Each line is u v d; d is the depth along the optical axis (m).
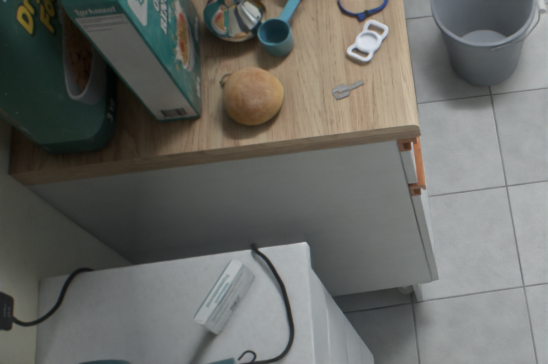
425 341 1.934
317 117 1.117
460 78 2.209
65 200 1.160
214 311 1.041
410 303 1.967
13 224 1.062
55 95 0.951
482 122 2.162
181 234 1.344
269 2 1.184
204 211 1.274
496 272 2.007
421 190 1.448
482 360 1.923
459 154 2.123
